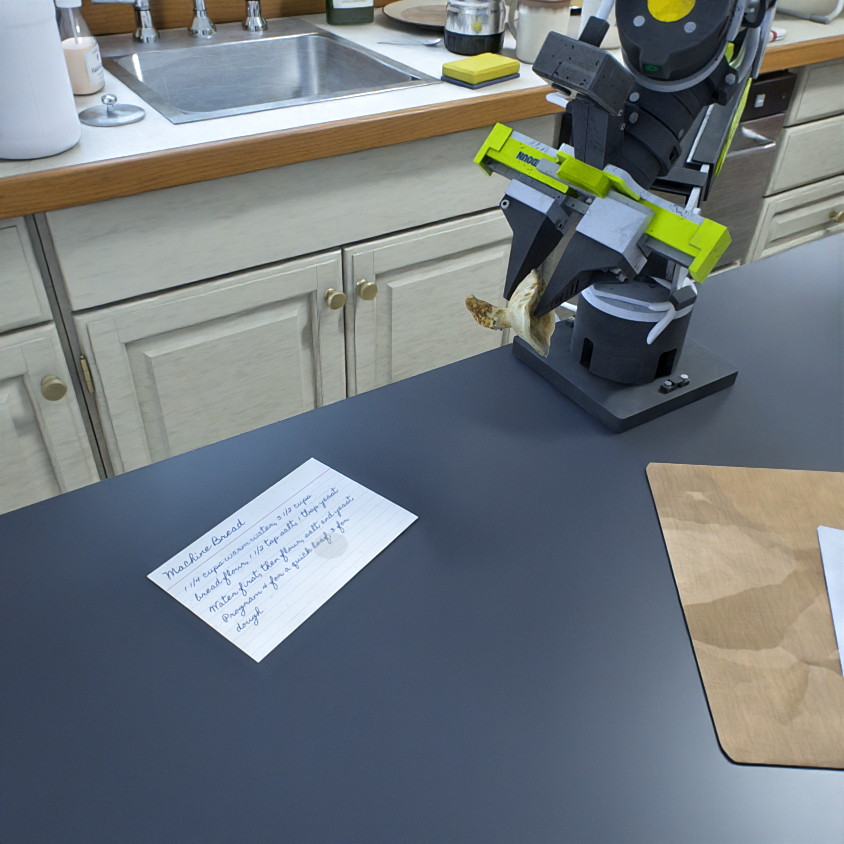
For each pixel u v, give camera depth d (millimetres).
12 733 425
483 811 398
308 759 417
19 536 537
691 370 689
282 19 1542
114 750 418
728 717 440
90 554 526
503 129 570
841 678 463
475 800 402
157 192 1005
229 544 535
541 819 396
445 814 396
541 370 701
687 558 534
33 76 872
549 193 543
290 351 1257
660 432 644
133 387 1138
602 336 658
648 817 398
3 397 1041
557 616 495
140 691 446
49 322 1032
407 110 1105
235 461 603
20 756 415
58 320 1044
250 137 1001
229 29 1454
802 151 1741
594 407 654
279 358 1252
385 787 406
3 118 883
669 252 501
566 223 557
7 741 421
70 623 482
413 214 1246
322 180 1126
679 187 617
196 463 600
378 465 604
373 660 466
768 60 1459
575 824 394
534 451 621
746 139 1601
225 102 1419
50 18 870
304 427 638
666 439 637
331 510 563
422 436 633
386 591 507
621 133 496
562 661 469
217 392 1221
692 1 441
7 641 470
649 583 518
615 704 448
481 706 444
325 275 1215
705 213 1656
